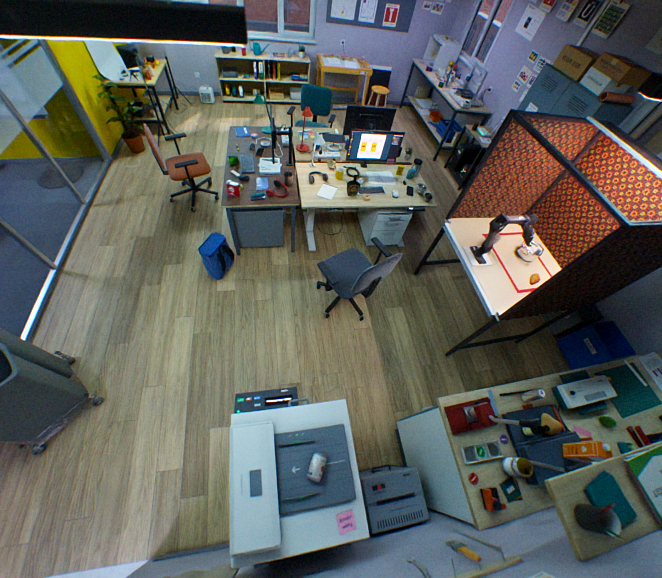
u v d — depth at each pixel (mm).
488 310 2018
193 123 4390
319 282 2857
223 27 595
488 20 3854
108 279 2681
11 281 2530
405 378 2517
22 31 533
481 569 880
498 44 3710
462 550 969
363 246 3331
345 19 4323
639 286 2398
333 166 2862
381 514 1492
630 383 1751
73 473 1816
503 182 2218
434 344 2740
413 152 4675
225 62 4573
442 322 2890
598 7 2478
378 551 1247
